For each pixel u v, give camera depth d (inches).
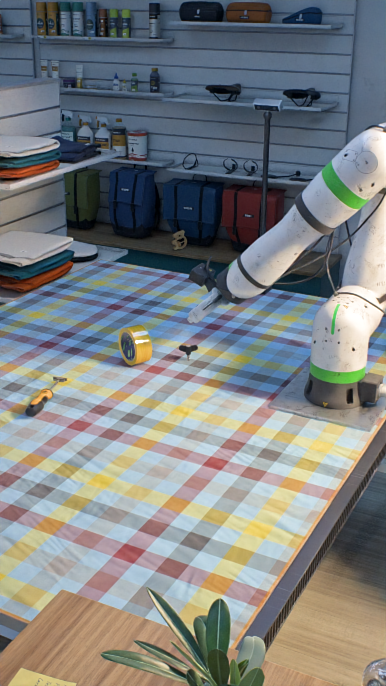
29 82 128.77
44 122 133.95
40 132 133.46
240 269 79.25
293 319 101.37
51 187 138.89
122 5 190.70
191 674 29.04
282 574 56.87
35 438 73.87
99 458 70.79
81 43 198.67
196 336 96.12
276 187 189.65
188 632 31.14
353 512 115.24
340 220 73.91
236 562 57.96
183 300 107.32
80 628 42.11
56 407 79.42
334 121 178.61
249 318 101.57
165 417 77.73
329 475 68.56
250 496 65.61
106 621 42.60
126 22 188.15
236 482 67.48
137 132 196.30
